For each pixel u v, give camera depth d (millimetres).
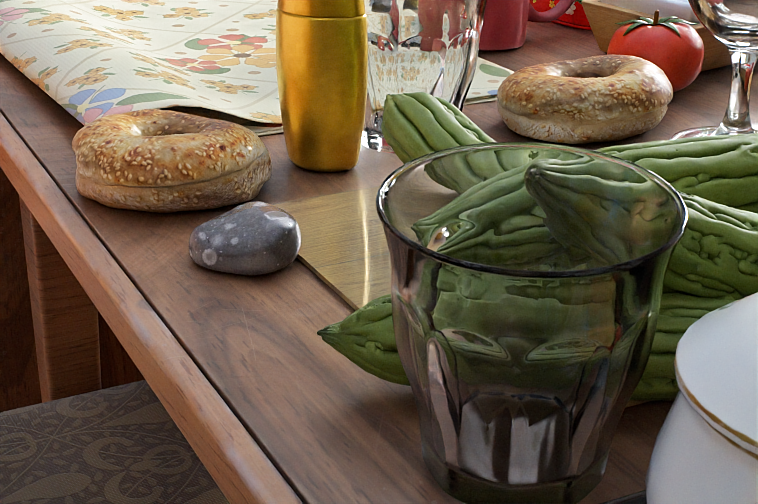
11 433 951
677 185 450
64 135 704
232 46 875
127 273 536
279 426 419
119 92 700
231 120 722
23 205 991
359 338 424
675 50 754
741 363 277
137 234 572
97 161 587
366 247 551
